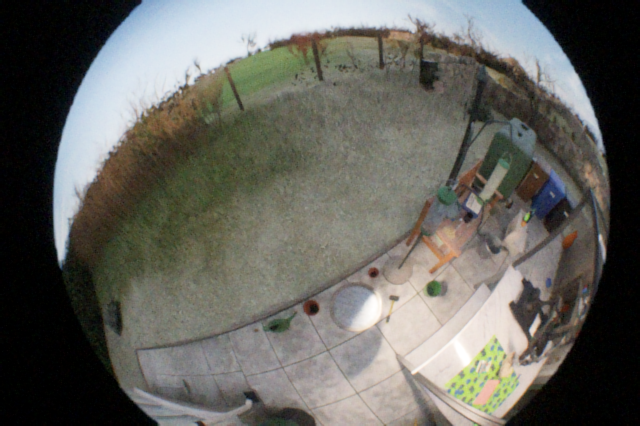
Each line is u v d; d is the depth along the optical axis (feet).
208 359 4.019
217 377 3.505
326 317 5.197
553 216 3.785
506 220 5.826
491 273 4.717
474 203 5.191
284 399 3.197
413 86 12.714
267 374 3.885
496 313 2.324
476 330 2.295
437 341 3.429
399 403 2.678
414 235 5.520
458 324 3.545
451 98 12.779
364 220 7.288
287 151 9.313
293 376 3.863
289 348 4.574
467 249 5.643
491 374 1.281
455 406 0.550
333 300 3.775
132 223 7.167
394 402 2.756
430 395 1.624
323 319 5.163
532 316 1.572
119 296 5.017
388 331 4.563
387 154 9.557
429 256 5.887
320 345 4.586
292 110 10.469
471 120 1.352
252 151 9.167
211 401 2.486
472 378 1.495
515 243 4.360
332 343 4.592
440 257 4.601
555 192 3.399
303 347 4.579
